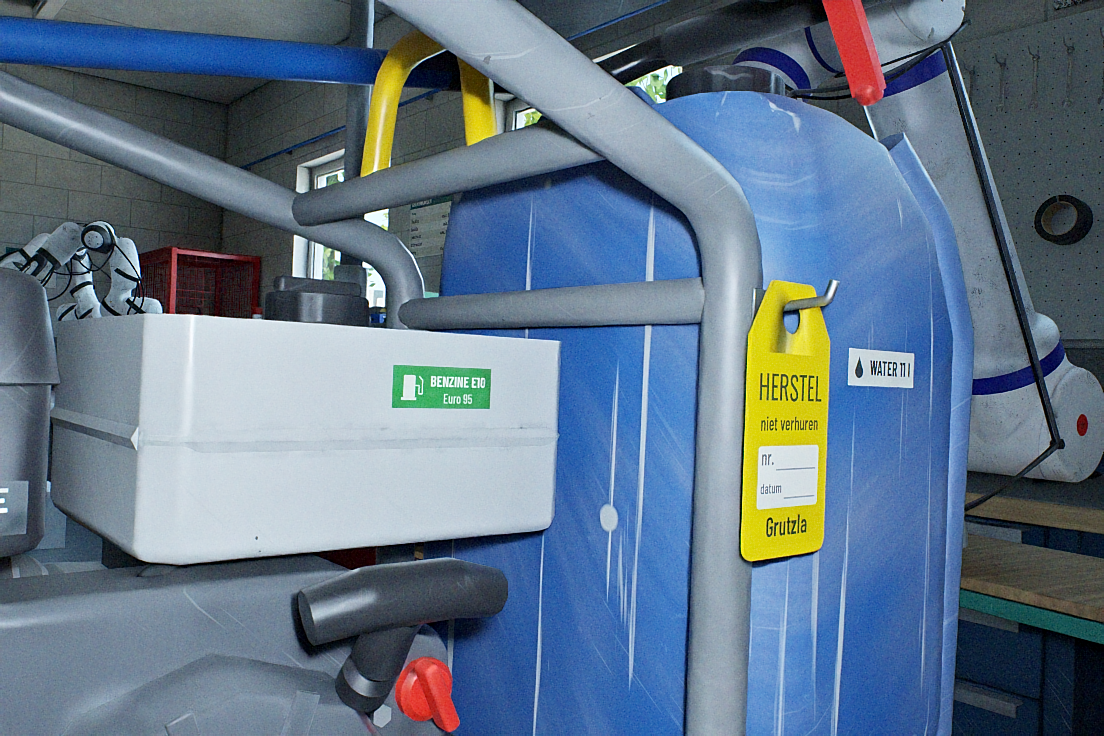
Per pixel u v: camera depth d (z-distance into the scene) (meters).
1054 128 2.300
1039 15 2.361
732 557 0.407
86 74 6.301
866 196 0.468
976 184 1.158
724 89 0.497
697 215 0.400
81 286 4.403
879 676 0.472
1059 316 2.274
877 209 0.472
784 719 0.431
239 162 6.681
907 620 0.488
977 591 1.181
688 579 0.457
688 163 0.375
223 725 0.333
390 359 0.421
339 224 0.606
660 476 0.474
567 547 0.529
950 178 1.152
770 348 0.390
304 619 0.331
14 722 0.323
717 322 0.410
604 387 0.510
